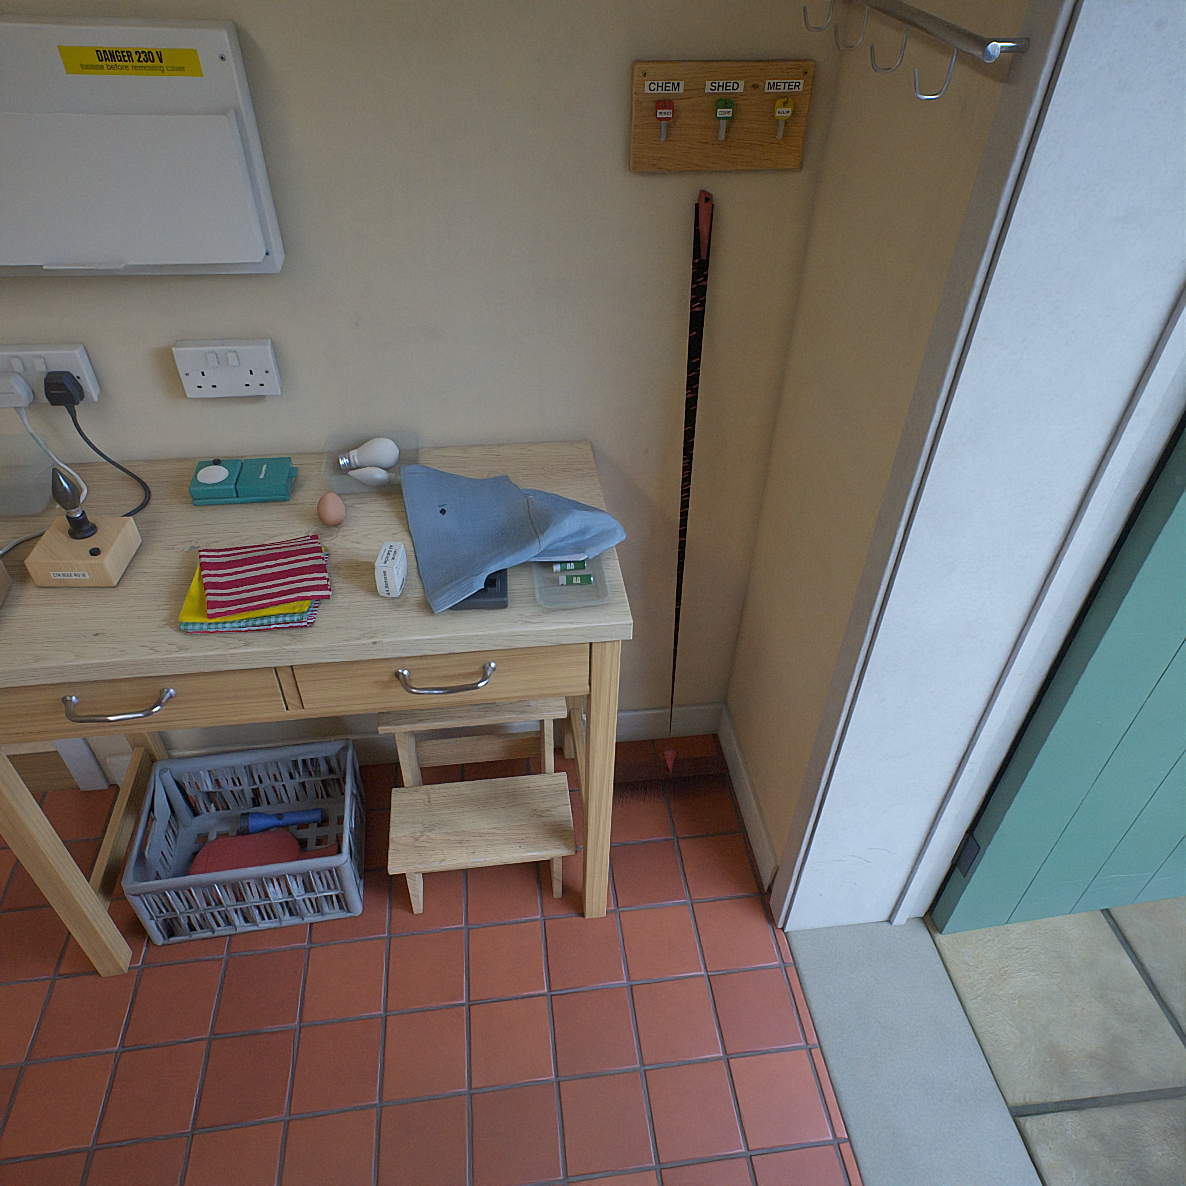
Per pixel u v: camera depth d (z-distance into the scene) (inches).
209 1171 59.25
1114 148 34.55
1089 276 37.91
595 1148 60.65
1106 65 32.58
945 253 40.84
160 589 51.08
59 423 58.66
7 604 49.83
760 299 59.44
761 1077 64.27
